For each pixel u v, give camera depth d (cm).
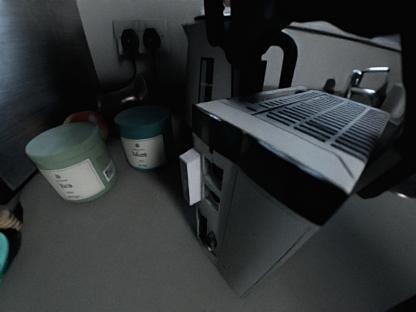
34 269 13.1
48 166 15.5
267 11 6.1
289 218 5.0
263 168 5.2
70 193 18.4
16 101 19.4
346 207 20.6
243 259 9.0
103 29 40.0
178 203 20.8
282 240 5.7
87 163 17.9
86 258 14.6
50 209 18.7
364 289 12.6
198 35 22.4
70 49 29.9
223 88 25.0
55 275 13.0
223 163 7.2
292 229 5.1
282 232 5.6
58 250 14.8
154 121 21.4
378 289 12.5
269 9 6.1
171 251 15.9
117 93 34.2
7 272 12.3
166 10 39.4
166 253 15.7
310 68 52.9
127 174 24.8
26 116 21.1
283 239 5.7
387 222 18.4
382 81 57.6
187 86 28.7
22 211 18.0
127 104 34.5
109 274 13.7
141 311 11.6
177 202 20.9
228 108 7.5
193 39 23.5
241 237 8.2
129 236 16.9
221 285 13.5
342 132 6.0
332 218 19.2
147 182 23.6
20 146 20.2
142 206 20.2
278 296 12.8
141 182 23.6
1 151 17.4
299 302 12.3
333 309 11.6
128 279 13.5
